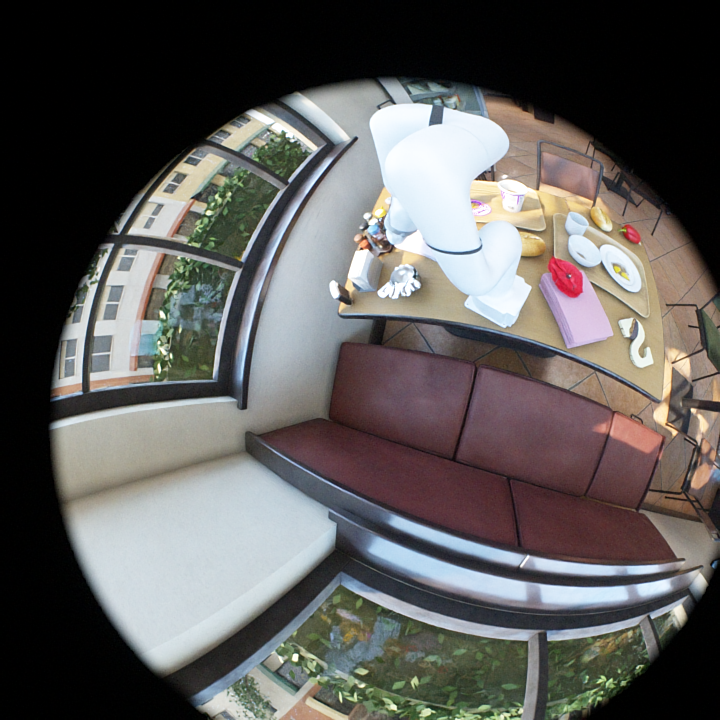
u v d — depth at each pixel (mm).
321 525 417
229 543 262
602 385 824
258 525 344
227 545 255
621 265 213
